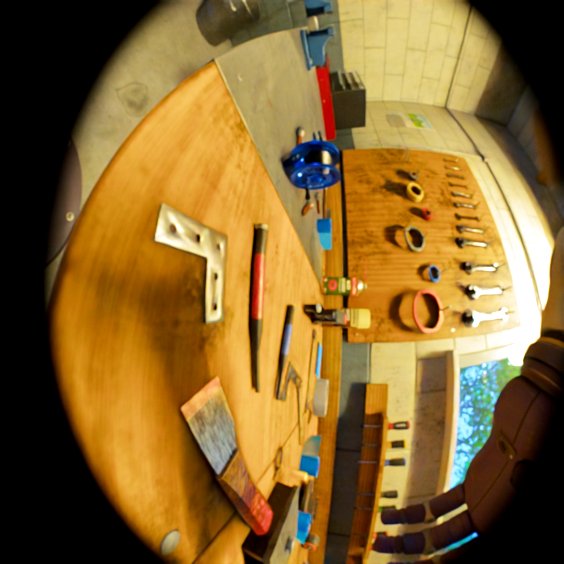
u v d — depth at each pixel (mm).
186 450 58
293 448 254
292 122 257
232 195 120
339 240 748
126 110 252
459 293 528
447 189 684
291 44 213
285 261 249
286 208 245
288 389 248
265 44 124
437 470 350
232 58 81
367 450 455
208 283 94
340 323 396
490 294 470
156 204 55
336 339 619
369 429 482
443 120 909
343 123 945
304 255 366
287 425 233
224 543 53
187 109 60
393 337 567
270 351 192
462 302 513
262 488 130
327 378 580
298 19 625
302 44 294
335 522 375
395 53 746
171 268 68
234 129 110
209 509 57
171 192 63
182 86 51
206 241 91
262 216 174
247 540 74
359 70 962
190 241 78
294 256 294
